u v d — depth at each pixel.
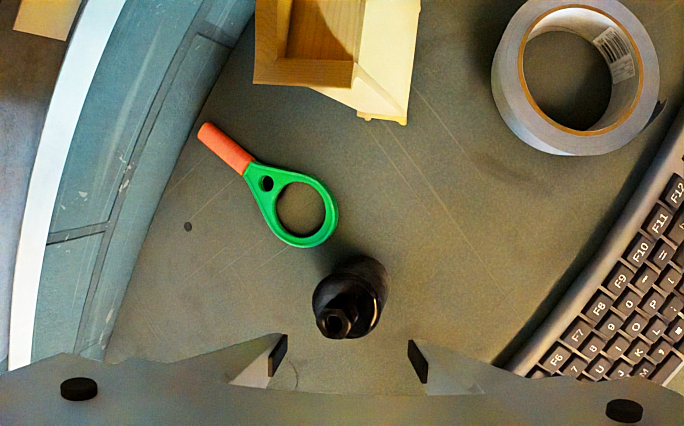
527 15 0.194
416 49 0.261
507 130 0.249
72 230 0.266
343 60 0.120
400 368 0.300
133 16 0.201
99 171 0.260
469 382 0.084
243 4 0.282
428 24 0.255
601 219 0.234
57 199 0.234
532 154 0.245
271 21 0.116
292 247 0.315
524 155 0.247
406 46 0.209
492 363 0.274
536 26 0.201
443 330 0.283
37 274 0.247
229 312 0.348
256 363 0.104
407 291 0.289
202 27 0.261
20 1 0.070
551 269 0.251
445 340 0.284
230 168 0.324
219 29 0.279
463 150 0.261
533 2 0.191
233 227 0.332
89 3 0.165
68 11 0.084
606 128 0.188
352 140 0.286
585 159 0.233
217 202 0.334
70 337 0.341
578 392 0.053
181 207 0.349
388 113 0.238
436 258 0.278
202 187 0.337
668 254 0.199
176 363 0.088
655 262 0.203
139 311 0.393
